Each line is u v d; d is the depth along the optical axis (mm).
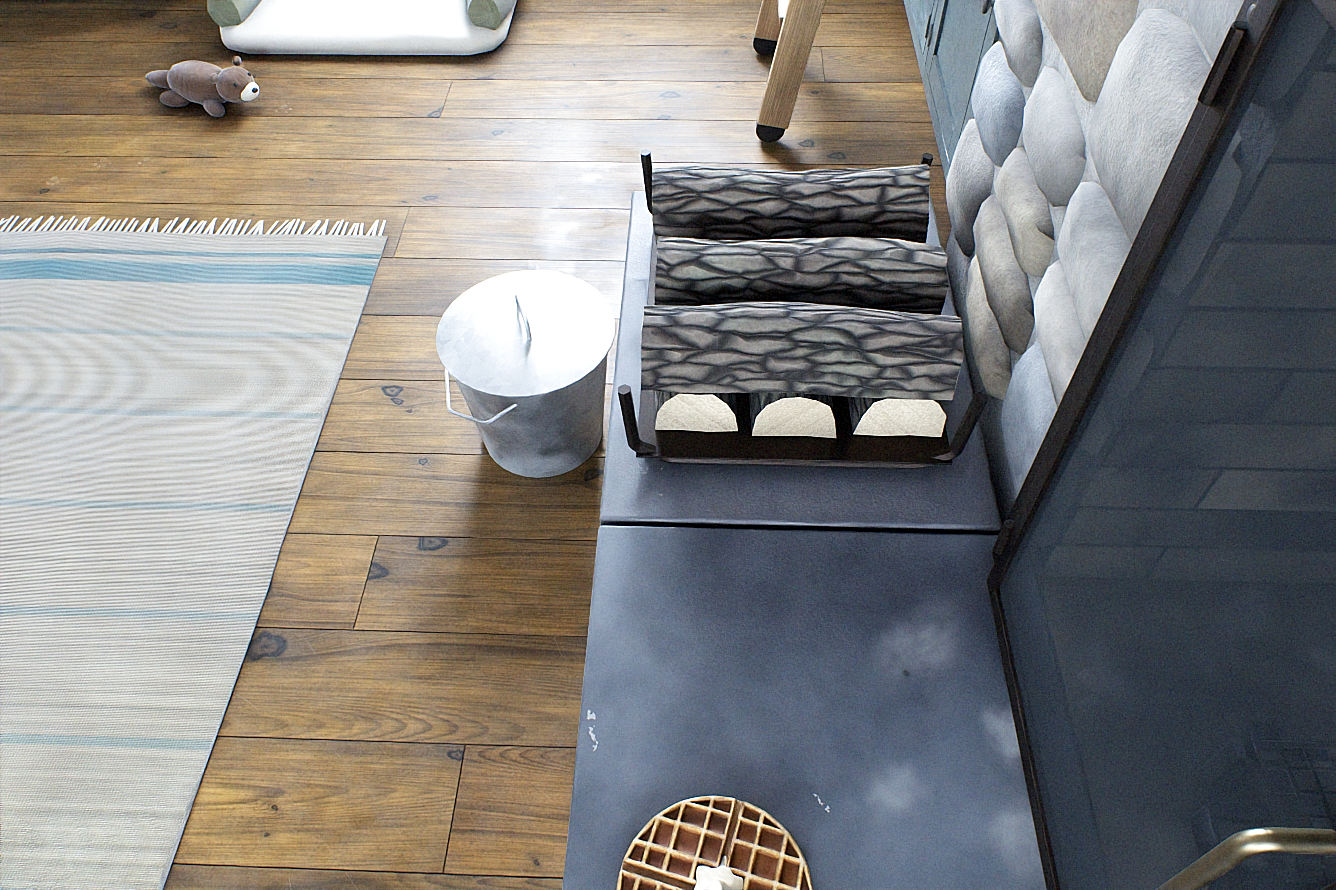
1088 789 788
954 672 1010
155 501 1674
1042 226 1059
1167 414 668
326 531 1639
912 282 1162
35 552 1612
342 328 1940
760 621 1051
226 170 2292
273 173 2282
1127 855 715
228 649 1496
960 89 2002
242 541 1621
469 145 2342
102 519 1652
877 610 1057
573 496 1678
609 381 1847
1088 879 785
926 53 2288
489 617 1532
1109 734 751
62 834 1323
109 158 2330
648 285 1394
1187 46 756
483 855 1304
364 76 2545
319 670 1478
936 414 1150
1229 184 595
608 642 1037
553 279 1637
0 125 2426
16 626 1525
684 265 1171
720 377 1113
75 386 1848
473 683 1461
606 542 1118
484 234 2129
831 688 1001
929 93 2248
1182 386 648
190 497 1679
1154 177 768
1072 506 835
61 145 2367
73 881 1284
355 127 2397
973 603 1061
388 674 1473
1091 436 797
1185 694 635
